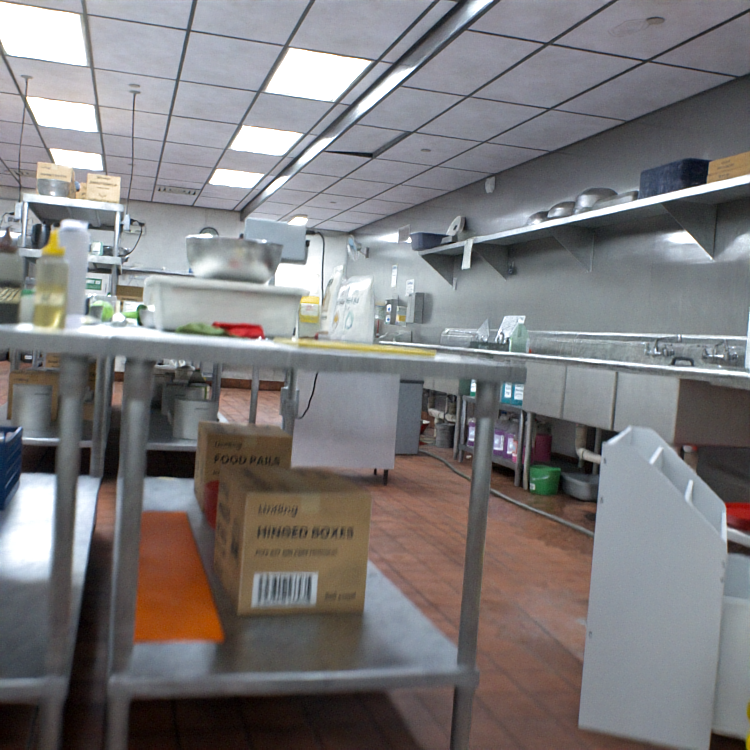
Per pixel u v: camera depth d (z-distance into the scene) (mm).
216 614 2207
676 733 2242
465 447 7258
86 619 2861
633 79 5515
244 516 2202
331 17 5246
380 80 6398
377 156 8421
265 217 13630
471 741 2189
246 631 2102
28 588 2303
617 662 2289
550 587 3677
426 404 10435
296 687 1857
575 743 2223
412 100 6380
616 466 2285
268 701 2335
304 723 2219
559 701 2482
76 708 2206
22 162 11150
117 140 9331
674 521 2238
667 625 2246
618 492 2284
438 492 5812
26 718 2132
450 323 9832
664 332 5922
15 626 2018
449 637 2954
